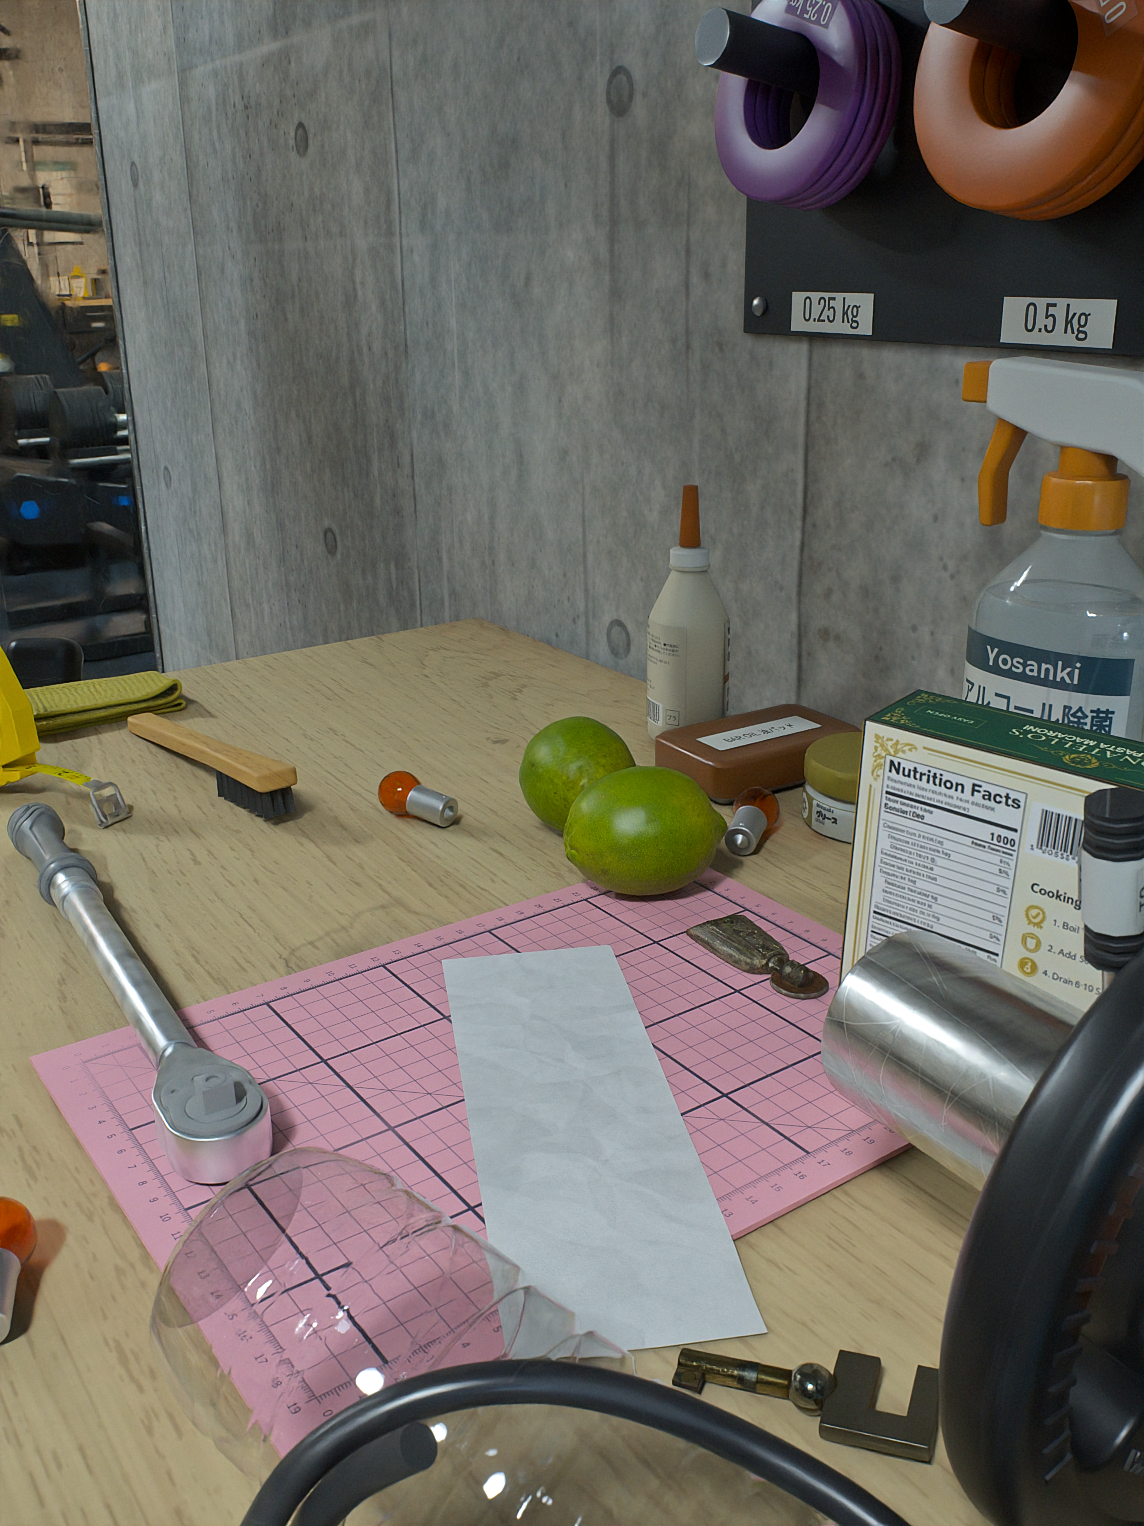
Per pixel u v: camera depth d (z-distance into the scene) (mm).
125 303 1699
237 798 721
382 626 1277
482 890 628
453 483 1111
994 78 588
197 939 588
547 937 577
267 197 1293
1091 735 413
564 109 890
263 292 1345
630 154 844
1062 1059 245
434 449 1126
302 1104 467
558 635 1027
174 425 1640
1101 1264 240
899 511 724
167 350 1607
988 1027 322
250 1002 531
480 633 1048
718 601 781
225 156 1354
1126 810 249
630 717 855
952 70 587
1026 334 629
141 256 1616
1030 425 552
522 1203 415
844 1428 327
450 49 985
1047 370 542
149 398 1697
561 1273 386
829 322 728
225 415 1496
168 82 1437
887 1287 384
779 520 802
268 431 1406
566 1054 492
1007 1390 241
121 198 1632
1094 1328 275
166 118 1462
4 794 750
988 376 565
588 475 952
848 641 776
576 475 964
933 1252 397
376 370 1182
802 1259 396
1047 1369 241
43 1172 439
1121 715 546
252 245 1344
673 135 809
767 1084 473
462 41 970
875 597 751
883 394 716
